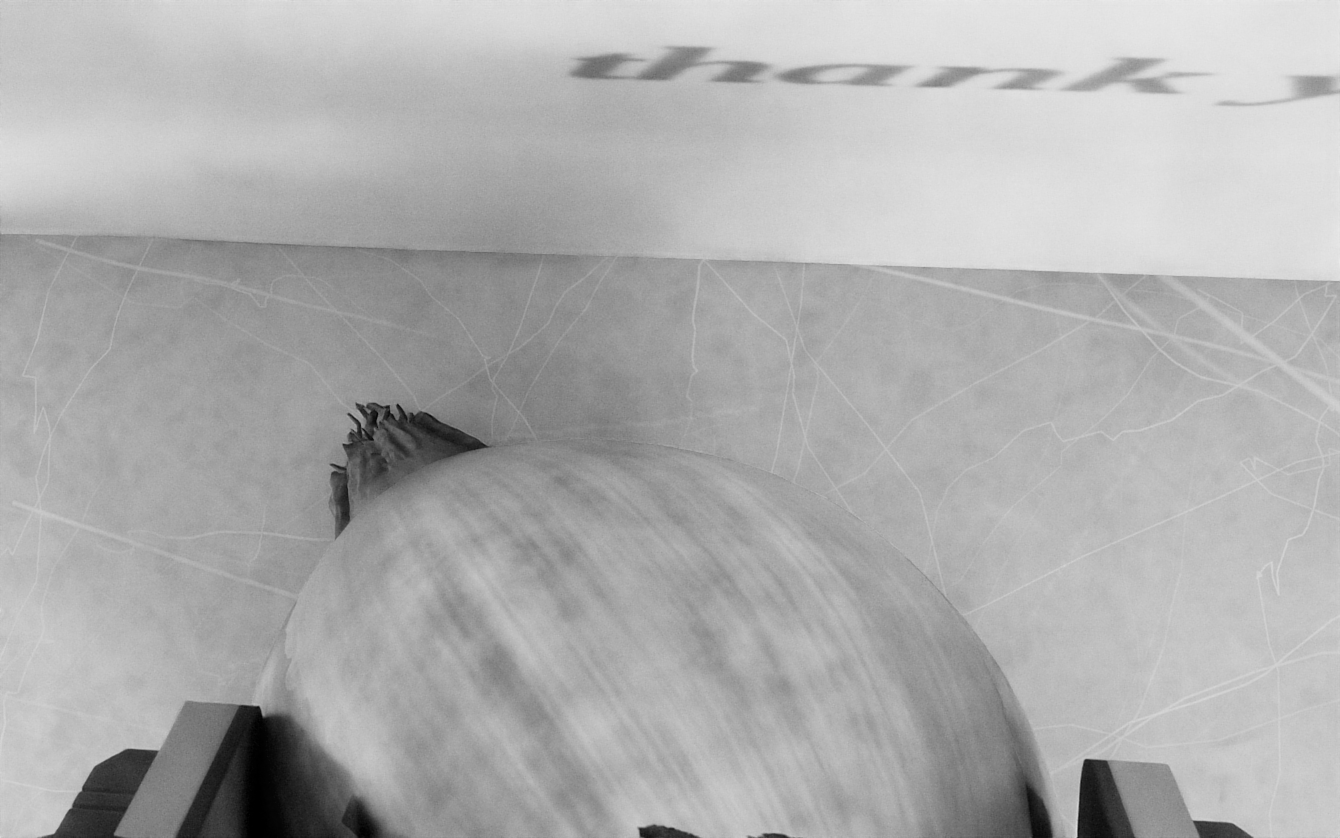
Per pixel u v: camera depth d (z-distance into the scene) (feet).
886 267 1.024
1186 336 1.008
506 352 1.036
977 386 1.014
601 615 0.803
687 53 0.686
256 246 1.052
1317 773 0.982
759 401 1.023
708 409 1.024
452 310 1.040
